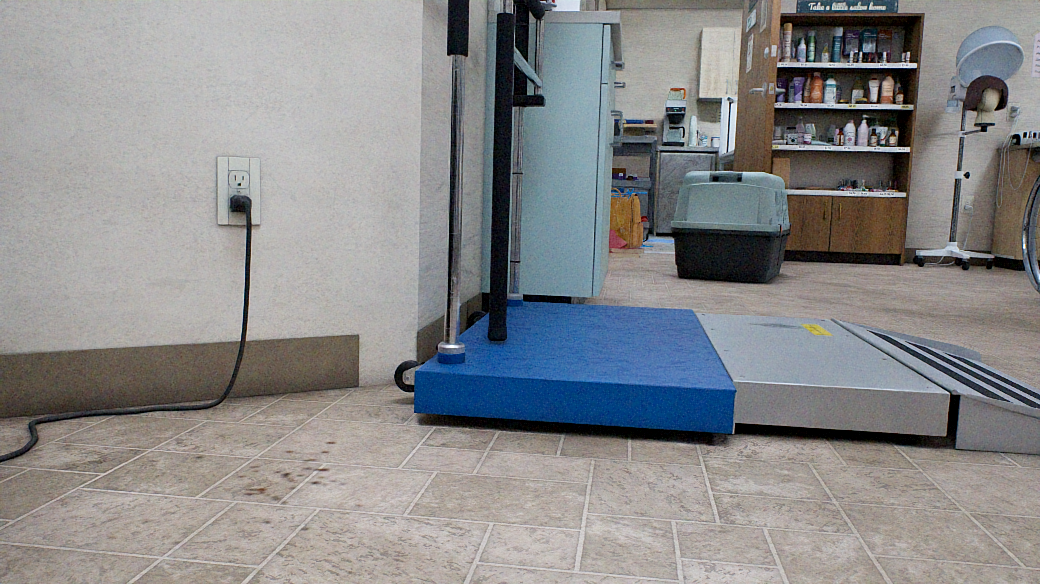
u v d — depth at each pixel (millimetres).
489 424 1307
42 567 777
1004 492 1063
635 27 8697
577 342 1563
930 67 5281
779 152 5454
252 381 1436
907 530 929
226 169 1373
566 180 2170
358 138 1478
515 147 2014
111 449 1129
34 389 1278
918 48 4992
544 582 777
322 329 1488
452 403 1270
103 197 1296
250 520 902
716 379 1274
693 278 3849
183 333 1376
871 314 2780
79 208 1282
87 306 1303
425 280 1620
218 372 1407
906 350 1675
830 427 1259
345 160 1472
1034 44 5182
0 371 1254
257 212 1405
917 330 2448
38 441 1154
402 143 1518
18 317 1260
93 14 1260
